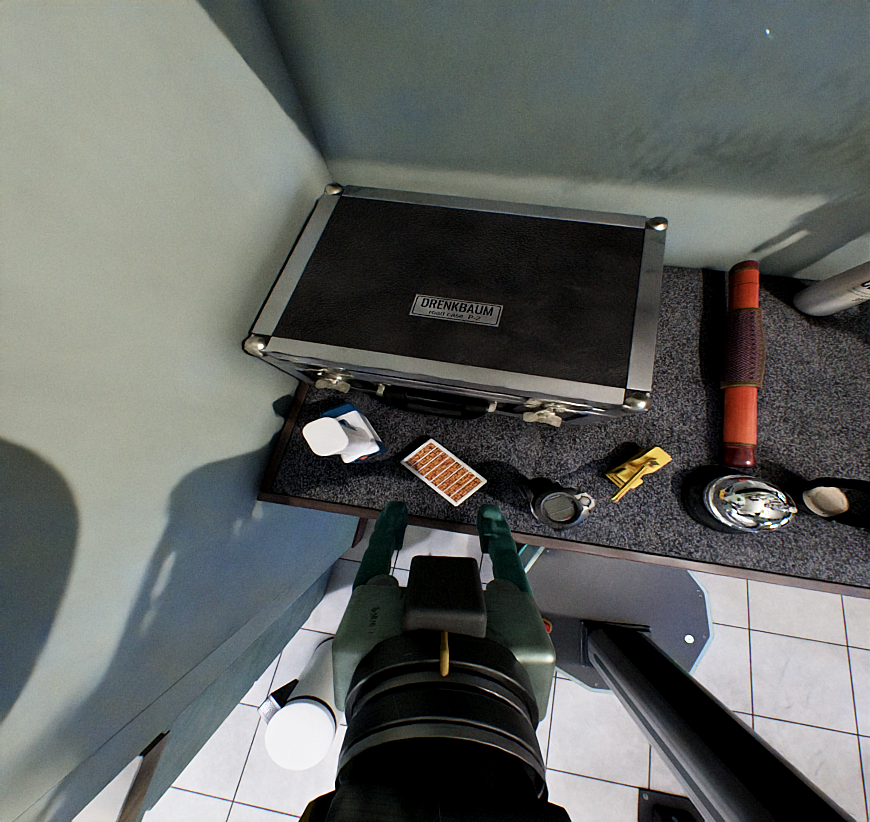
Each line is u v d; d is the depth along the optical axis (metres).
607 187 0.344
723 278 0.437
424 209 0.311
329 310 0.279
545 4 0.216
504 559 0.180
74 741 0.226
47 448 0.171
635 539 0.342
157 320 0.214
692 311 0.423
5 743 0.184
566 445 0.375
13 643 0.176
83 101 0.153
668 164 0.310
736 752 0.438
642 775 0.875
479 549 1.059
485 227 0.302
